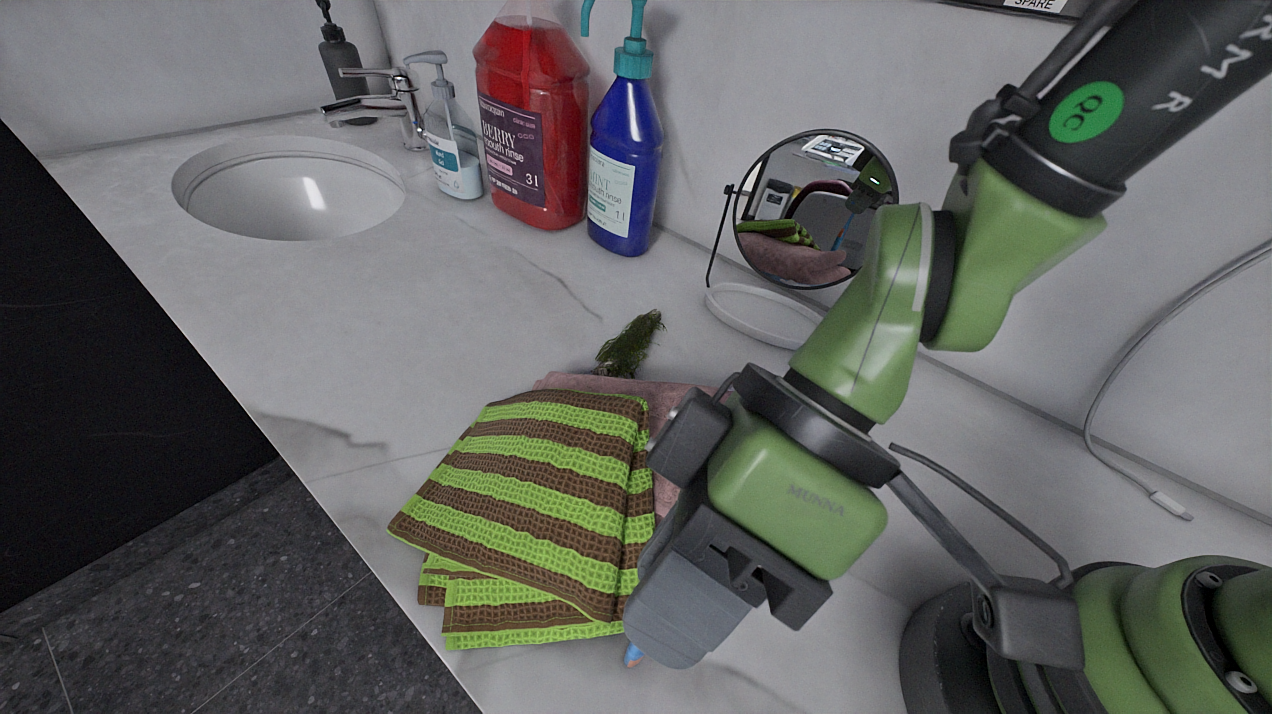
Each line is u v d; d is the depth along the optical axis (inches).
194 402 43.18
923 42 17.15
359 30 37.31
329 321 21.31
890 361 6.23
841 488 5.70
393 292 23.13
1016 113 5.08
